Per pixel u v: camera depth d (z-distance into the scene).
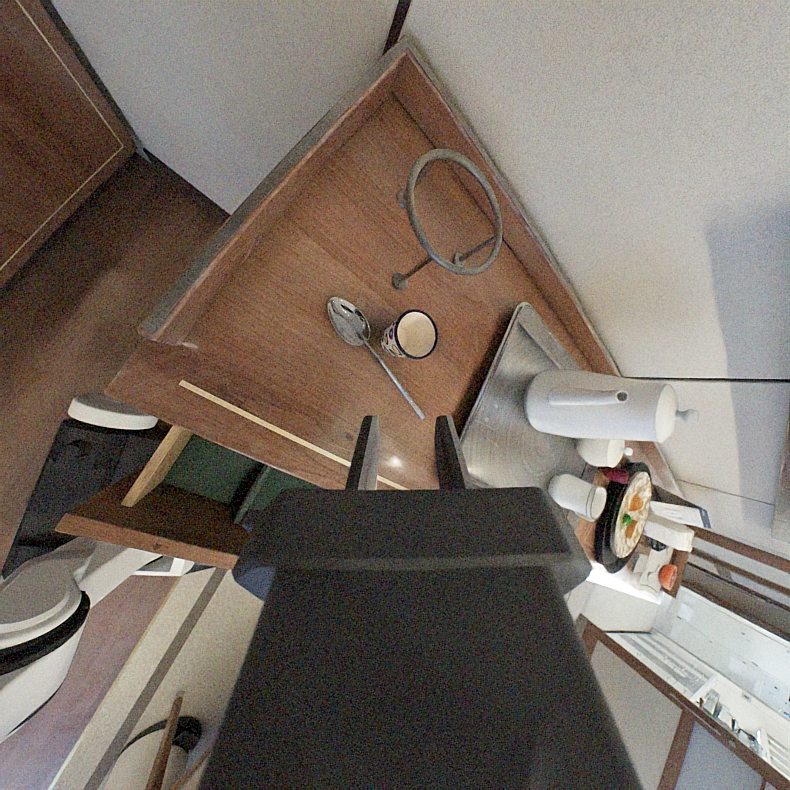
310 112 0.348
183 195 0.797
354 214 0.258
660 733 1.843
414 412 0.317
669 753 1.759
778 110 0.162
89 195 0.618
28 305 0.650
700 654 4.427
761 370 0.339
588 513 0.403
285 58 0.296
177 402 0.201
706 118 0.183
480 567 0.062
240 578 0.068
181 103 0.446
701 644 4.481
